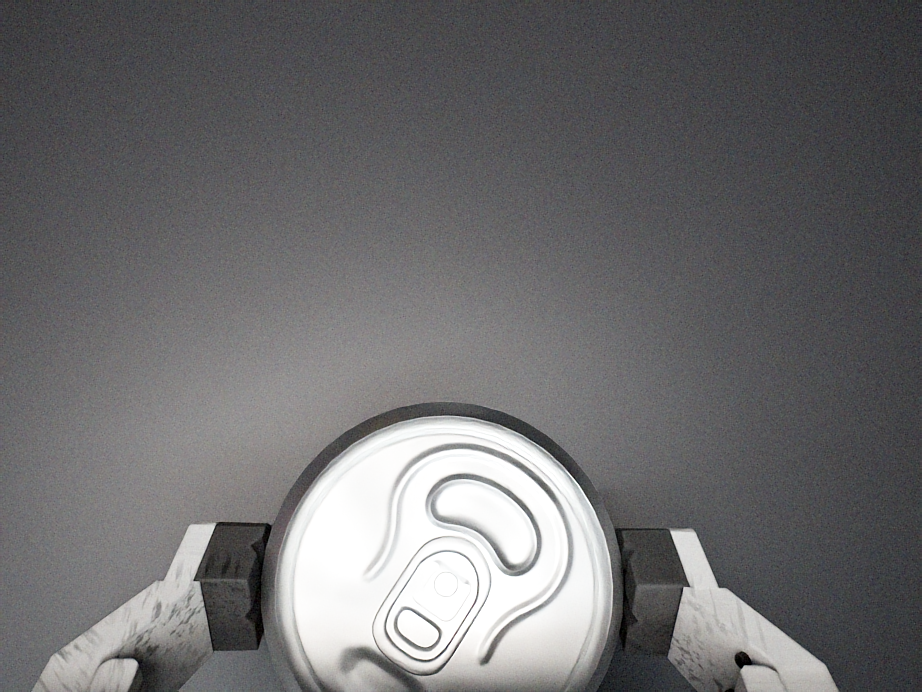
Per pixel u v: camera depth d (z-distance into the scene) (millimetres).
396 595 130
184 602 126
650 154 287
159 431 257
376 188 278
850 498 269
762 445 270
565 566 134
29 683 241
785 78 296
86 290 264
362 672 129
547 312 273
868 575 264
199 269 268
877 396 276
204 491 255
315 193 276
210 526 141
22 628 244
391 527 134
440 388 266
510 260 276
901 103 298
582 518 138
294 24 287
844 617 261
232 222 272
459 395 266
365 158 279
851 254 285
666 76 293
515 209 280
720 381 273
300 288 269
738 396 273
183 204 272
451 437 139
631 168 285
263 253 271
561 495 138
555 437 266
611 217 282
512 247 277
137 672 112
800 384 275
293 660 129
